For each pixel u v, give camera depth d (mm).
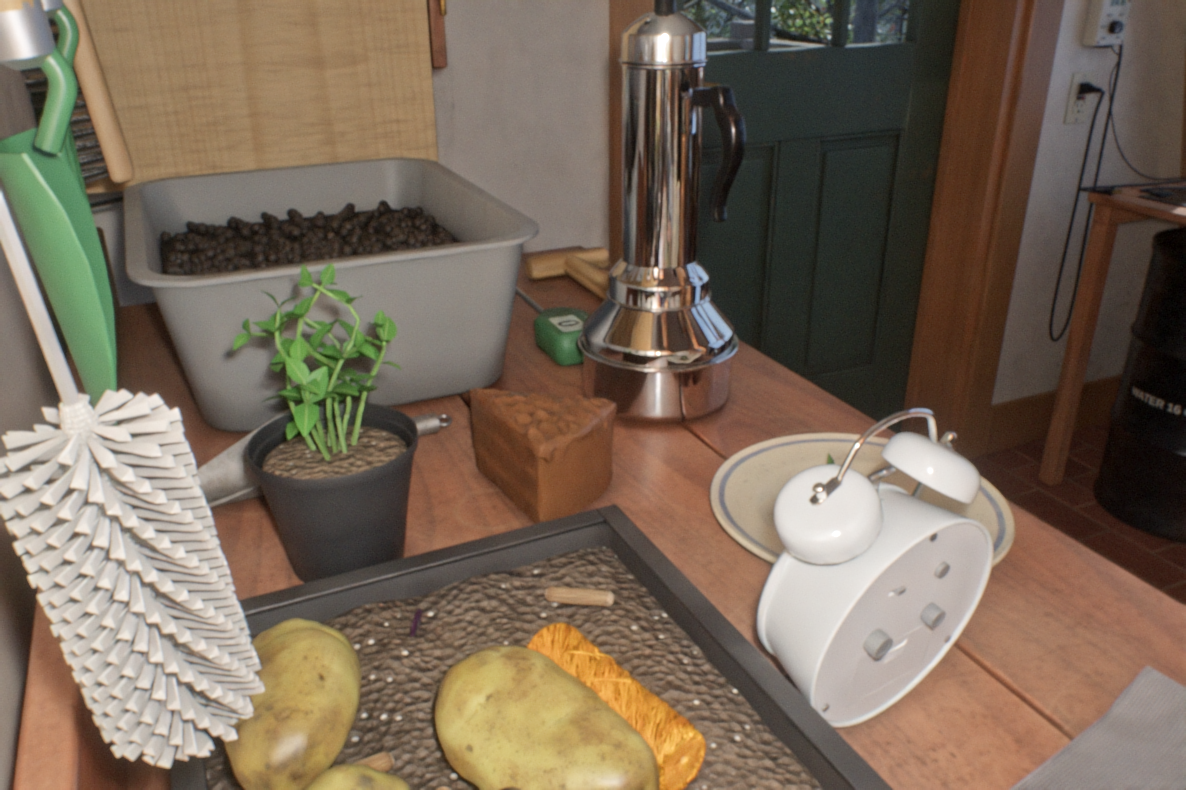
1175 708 454
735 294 2219
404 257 726
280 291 711
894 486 458
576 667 407
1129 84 2258
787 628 430
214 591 274
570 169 1757
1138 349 2123
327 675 355
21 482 234
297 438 589
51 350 236
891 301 2418
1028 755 448
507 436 640
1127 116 2295
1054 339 2424
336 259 716
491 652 387
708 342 748
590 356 766
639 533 524
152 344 949
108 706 267
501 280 787
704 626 451
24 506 233
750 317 2262
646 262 742
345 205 1069
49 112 343
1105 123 2234
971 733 461
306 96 1075
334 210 1065
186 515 253
